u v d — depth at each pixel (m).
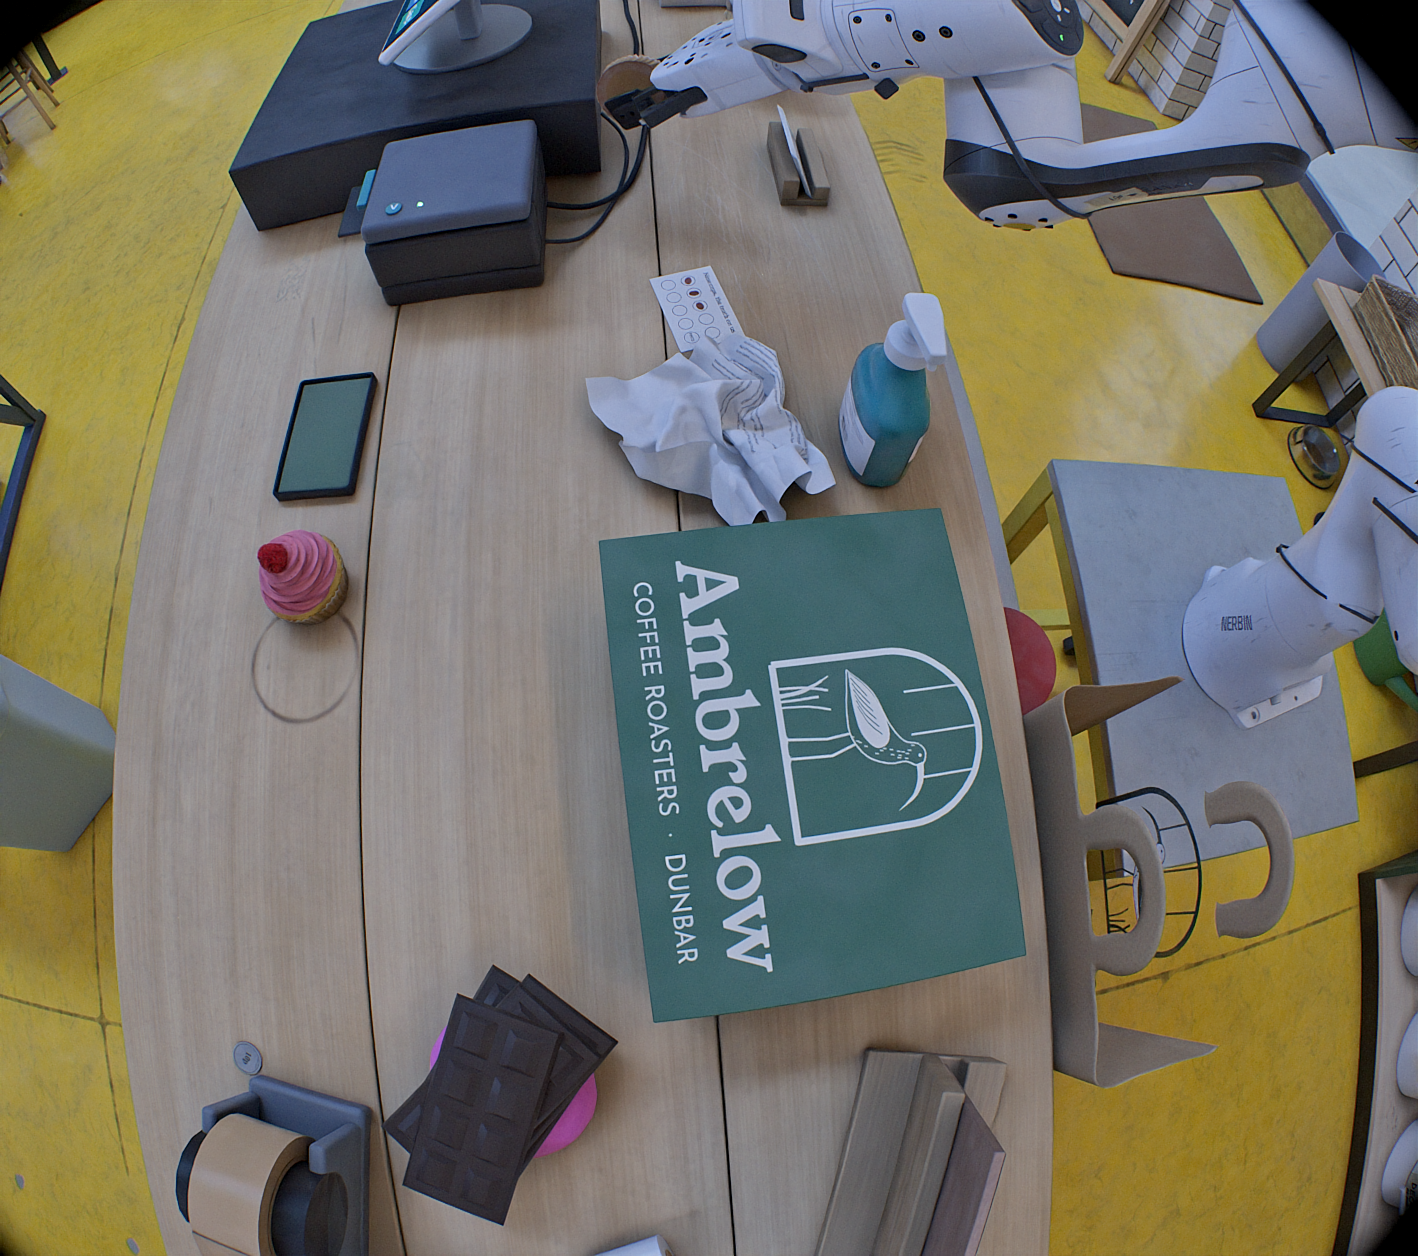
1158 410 1.678
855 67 0.391
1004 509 1.585
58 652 1.475
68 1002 1.253
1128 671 0.754
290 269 0.654
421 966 0.488
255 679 0.540
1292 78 0.233
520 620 0.554
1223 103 0.280
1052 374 1.692
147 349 1.715
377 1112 0.457
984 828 0.416
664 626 0.445
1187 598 0.779
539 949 0.493
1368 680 1.493
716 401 0.564
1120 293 1.787
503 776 0.524
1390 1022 1.155
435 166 0.559
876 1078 0.460
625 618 0.446
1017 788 0.525
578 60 0.608
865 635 0.445
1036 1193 0.441
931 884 0.407
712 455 0.530
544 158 0.650
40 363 1.728
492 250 0.585
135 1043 0.458
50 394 1.690
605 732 0.533
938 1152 0.334
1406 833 1.381
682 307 0.631
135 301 1.773
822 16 0.369
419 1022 0.477
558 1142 0.426
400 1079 0.465
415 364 0.616
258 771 0.521
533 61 0.609
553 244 0.654
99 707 1.442
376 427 0.599
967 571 0.569
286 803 0.515
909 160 1.902
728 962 0.396
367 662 0.545
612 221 0.663
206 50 2.244
